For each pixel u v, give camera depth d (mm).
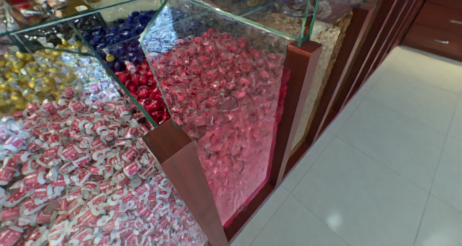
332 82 948
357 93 1776
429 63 2073
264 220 1069
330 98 1004
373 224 1038
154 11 897
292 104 648
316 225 1044
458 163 1265
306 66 529
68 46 733
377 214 1071
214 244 752
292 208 1107
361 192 1157
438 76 1911
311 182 1209
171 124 343
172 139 320
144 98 486
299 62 539
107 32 802
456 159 1286
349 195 1147
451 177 1202
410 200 1116
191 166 352
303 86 583
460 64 2041
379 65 2003
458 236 988
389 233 1007
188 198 405
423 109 1610
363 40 1090
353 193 1154
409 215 1062
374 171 1246
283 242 995
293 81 592
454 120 1517
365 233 1011
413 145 1371
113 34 738
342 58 852
